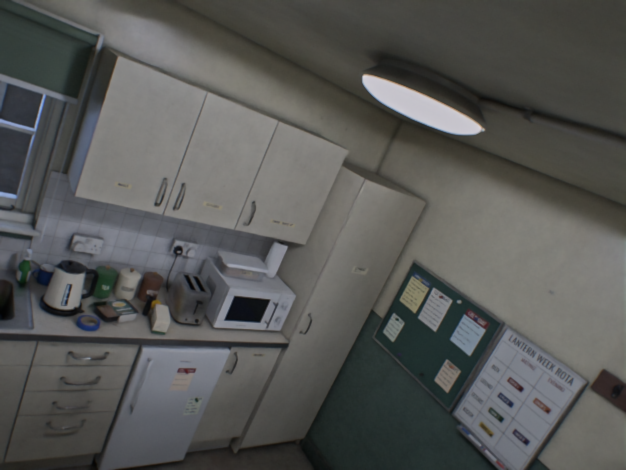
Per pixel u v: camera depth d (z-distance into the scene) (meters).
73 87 1.968
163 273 2.672
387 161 3.150
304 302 2.700
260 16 1.424
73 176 2.019
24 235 2.183
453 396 2.462
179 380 2.397
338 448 3.039
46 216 2.190
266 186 2.425
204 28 2.194
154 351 2.230
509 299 2.333
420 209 2.823
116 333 2.111
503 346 2.302
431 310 2.663
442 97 1.068
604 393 1.921
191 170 2.164
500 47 0.679
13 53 1.801
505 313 2.336
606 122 0.814
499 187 2.481
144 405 2.349
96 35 1.942
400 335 2.801
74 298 2.070
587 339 2.025
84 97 2.056
